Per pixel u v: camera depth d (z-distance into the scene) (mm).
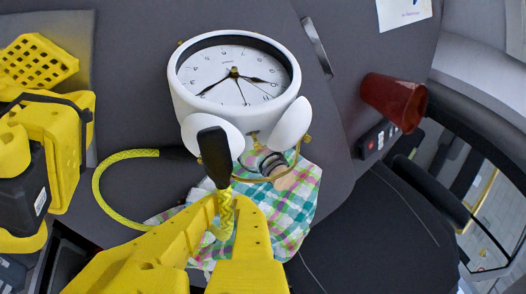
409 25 232
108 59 172
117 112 193
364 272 339
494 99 150
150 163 224
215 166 96
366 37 229
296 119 112
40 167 74
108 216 246
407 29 235
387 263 313
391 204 405
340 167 292
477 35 207
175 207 248
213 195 113
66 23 140
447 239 232
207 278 326
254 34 158
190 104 119
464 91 235
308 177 275
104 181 223
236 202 106
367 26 222
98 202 223
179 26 172
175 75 131
